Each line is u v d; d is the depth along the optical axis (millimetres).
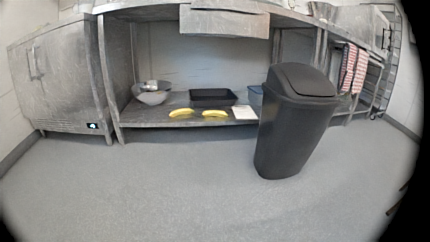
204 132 1128
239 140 1029
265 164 661
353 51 643
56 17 946
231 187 664
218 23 644
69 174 623
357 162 633
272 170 646
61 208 415
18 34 536
